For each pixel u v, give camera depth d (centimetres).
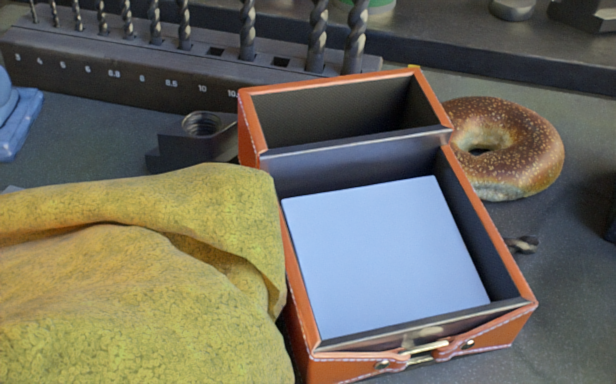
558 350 34.9
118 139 45.8
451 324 30.8
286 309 33.1
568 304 37.2
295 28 60.6
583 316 36.6
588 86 58.3
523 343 35.1
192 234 29.7
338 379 31.3
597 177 45.6
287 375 27.8
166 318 23.3
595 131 49.6
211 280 26.0
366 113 41.1
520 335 35.4
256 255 29.8
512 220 42.0
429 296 33.4
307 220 35.2
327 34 60.3
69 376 20.2
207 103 46.8
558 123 50.1
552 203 43.4
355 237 35.0
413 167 38.5
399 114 42.1
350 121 41.3
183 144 41.0
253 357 24.5
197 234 29.6
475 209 34.8
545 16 62.9
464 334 31.3
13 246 33.1
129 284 24.6
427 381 33.0
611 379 33.7
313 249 34.3
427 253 34.9
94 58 46.3
